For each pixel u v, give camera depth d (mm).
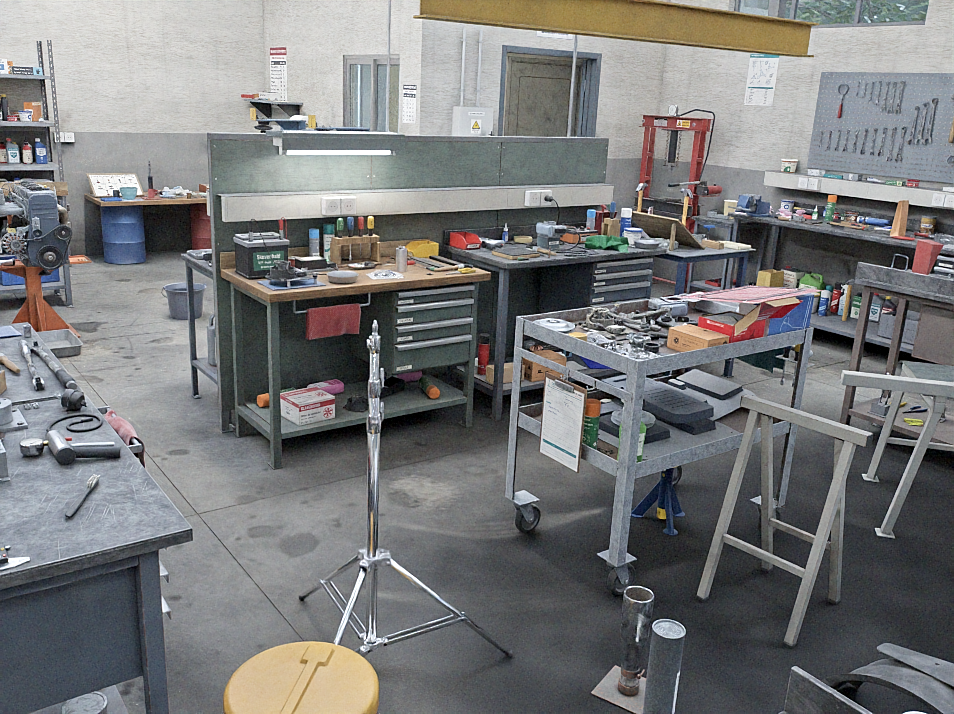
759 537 3678
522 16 2918
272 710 1950
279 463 4111
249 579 3187
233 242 4255
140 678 2636
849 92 6816
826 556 3549
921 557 3578
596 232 5269
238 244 4088
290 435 4105
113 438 2155
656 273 8734
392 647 2838
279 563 3303
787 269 7303
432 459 4297
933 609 3206
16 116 7693
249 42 9061
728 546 3591
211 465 4113
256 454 4258
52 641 1714
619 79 8022
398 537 3535
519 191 5067
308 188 4407
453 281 4344
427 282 4255
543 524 3700
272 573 3233
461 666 2761
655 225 5556
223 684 2627
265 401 4366
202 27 8753
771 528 3321
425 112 6935
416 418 4823
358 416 4330
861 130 6778
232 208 4105
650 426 3347
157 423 4580
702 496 4036
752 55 7500
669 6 3287
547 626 2991
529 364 4970
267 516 3655
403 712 2545
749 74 7550
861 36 6698
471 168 4950
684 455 3144
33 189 5277
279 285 3928
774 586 3308
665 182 8481
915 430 4506
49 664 1723
